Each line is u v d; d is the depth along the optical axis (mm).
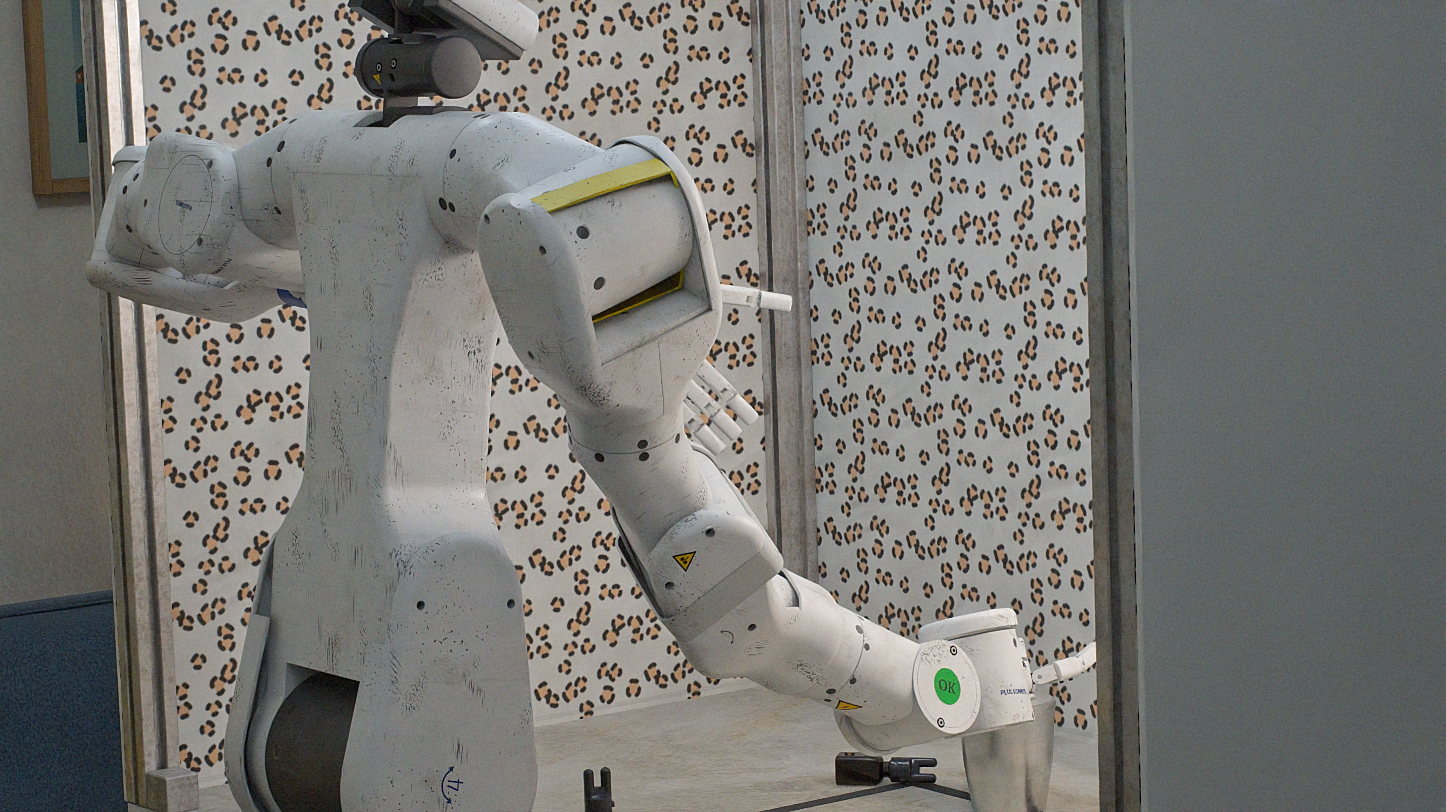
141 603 3344
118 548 3356
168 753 3373
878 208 3692
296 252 2801
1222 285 2216
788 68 3770
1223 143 2208
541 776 3441
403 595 2556
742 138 3781
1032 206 3494
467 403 2636
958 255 3594
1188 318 2201
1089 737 3503
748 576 2598
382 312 2588
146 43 3348
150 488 3344
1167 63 2174
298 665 2696
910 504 3697
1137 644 2204
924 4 3599
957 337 3608
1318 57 2253
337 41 3473
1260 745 2267
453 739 2586
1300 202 2253
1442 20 2320
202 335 3407
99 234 3037
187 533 3413
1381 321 2306
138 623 3344
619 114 3683
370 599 2593
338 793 2597
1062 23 3432
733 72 3768
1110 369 2206
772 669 2682
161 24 3356
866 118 3694
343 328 2632
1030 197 3496
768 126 3768
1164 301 2187
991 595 3605
